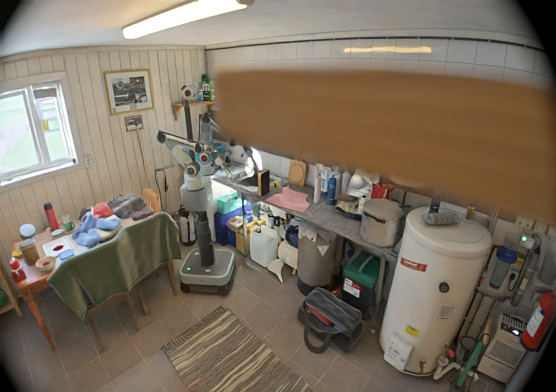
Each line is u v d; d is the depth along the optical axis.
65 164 2.785
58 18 1.183
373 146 0.076
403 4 1.200
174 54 3.319
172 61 3.322
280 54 2.813
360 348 2.294
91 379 1.989
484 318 2.115
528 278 1.737
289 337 2.416
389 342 2.018
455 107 0.059
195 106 3.744
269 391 1.975
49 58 2.348
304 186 3.047
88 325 2.470
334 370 2.122
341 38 2.304
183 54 3.403
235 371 2.121
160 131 2.194
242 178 3.275
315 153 0.091
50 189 2.673
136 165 3.345
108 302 2.223
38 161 2.617
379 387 1.972
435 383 1.954
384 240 1.976
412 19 1.545
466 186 0.062
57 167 2.702
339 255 3.055
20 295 2.635
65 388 1.886
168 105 3.448
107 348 2.262
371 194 2.236
